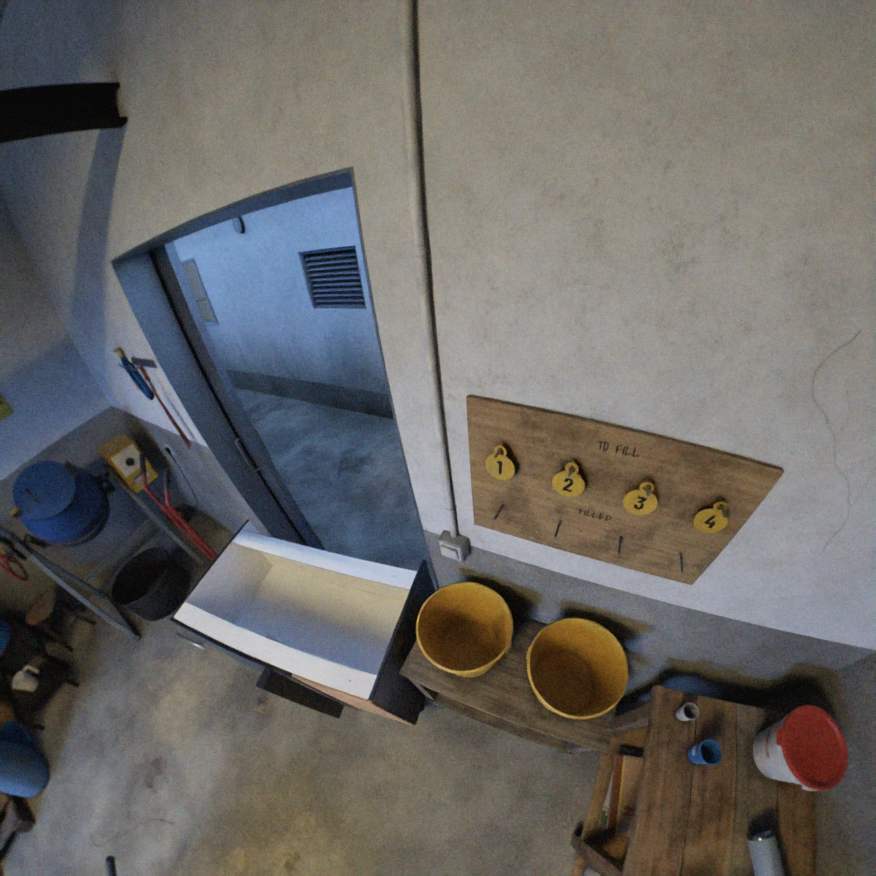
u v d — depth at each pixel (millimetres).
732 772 703
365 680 914
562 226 360
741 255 305
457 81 267
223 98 312
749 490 489
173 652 1563
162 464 2010
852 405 348
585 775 1294
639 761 1145
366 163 364
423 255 427
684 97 218
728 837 573
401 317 530
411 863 986
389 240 440
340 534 2404
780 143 211
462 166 341
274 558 1492
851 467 400
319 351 3343
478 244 409
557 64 232
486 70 252
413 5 206
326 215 2247
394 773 1281
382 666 953
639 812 657
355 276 2644
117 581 1604
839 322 298
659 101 230
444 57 249
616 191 311
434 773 1297
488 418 595
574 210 342
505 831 1111
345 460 3091
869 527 443
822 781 520
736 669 933
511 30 214
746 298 333
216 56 258
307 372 3642
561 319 445
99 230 600
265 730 1346
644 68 211
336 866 934
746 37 154
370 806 1155
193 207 479
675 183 283
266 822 1018
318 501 2661
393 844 1040
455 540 907
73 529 1187
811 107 174
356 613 1412
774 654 802
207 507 2152
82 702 1168
